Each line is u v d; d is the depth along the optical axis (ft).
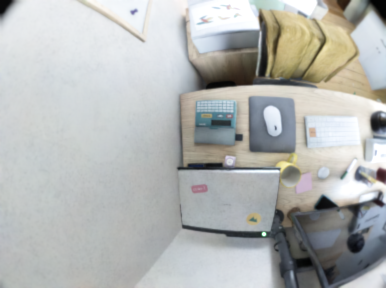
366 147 0.831
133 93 1.071
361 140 0.898
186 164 1.911
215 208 1.325
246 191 1.198
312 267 0.564
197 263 1.247
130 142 1.075
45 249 0.303
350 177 1.041
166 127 1.649
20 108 0.251
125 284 0.759
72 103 0.558
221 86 3.245
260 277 0.885
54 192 0.459
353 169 1.010
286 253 0.841
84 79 0.601
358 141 0.891
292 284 0.490
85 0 0.275
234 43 1.662
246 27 1.254
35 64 0.253
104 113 0.805
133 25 0.839
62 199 0.501
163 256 1.369
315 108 1.198
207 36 1.541
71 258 0.437
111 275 0.669
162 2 1.228
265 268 0.987
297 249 1.088
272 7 2.086
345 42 0.408
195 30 1.513
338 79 2.243
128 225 0.982
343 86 2.204
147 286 0.881
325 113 1.145
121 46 0.825
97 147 0.766
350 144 0.977
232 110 1.496
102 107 0.782
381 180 0.587
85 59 0.561
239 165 1.663
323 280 0.263
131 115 1.073
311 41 0.727
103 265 0.641
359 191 0.947
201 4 1.366
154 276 1.033
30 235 0.250
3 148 0.181
